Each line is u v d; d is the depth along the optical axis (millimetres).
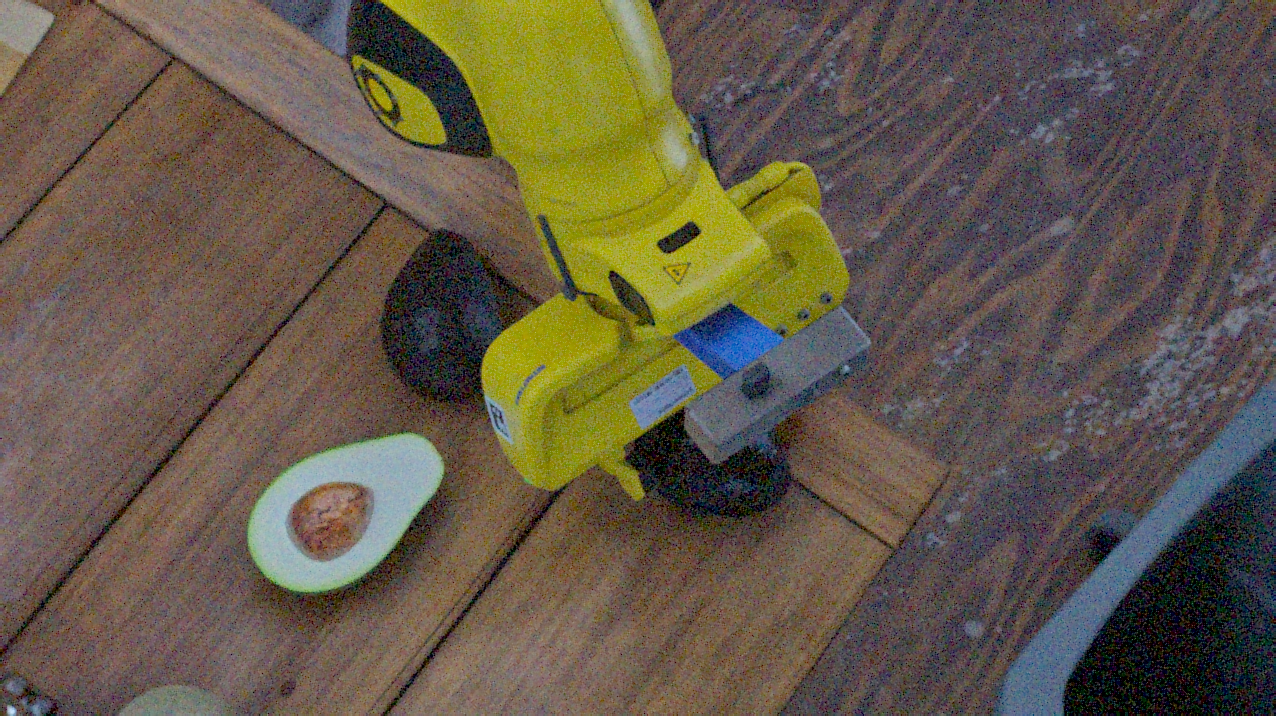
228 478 1239
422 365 1220
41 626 1195
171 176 1308
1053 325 2167
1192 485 1152
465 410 1268
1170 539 1142
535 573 1233
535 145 1050
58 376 1253
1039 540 2077
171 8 1353
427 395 1232
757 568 1246
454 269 1242
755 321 1085
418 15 1070
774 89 2243
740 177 2200
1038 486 2099
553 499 1259
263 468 1243
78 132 1315
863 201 2202
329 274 1294
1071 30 2305
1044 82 2277
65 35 1340
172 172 1310
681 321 1059
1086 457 2115
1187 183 2245
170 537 1222
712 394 1052
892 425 2110
